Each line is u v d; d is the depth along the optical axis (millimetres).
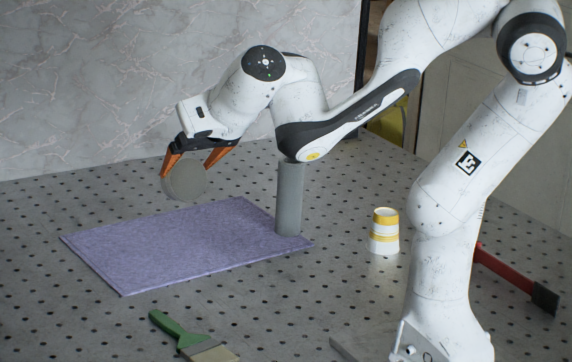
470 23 1554
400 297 2130
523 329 2038
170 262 2205
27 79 2506
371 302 2113
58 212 2416
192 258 2229
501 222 2514
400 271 2239
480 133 1664
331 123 1615
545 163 3415
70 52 2542
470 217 1794
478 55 3611
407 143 4114
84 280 2117
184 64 2731
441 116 3835
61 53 2530
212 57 2771
